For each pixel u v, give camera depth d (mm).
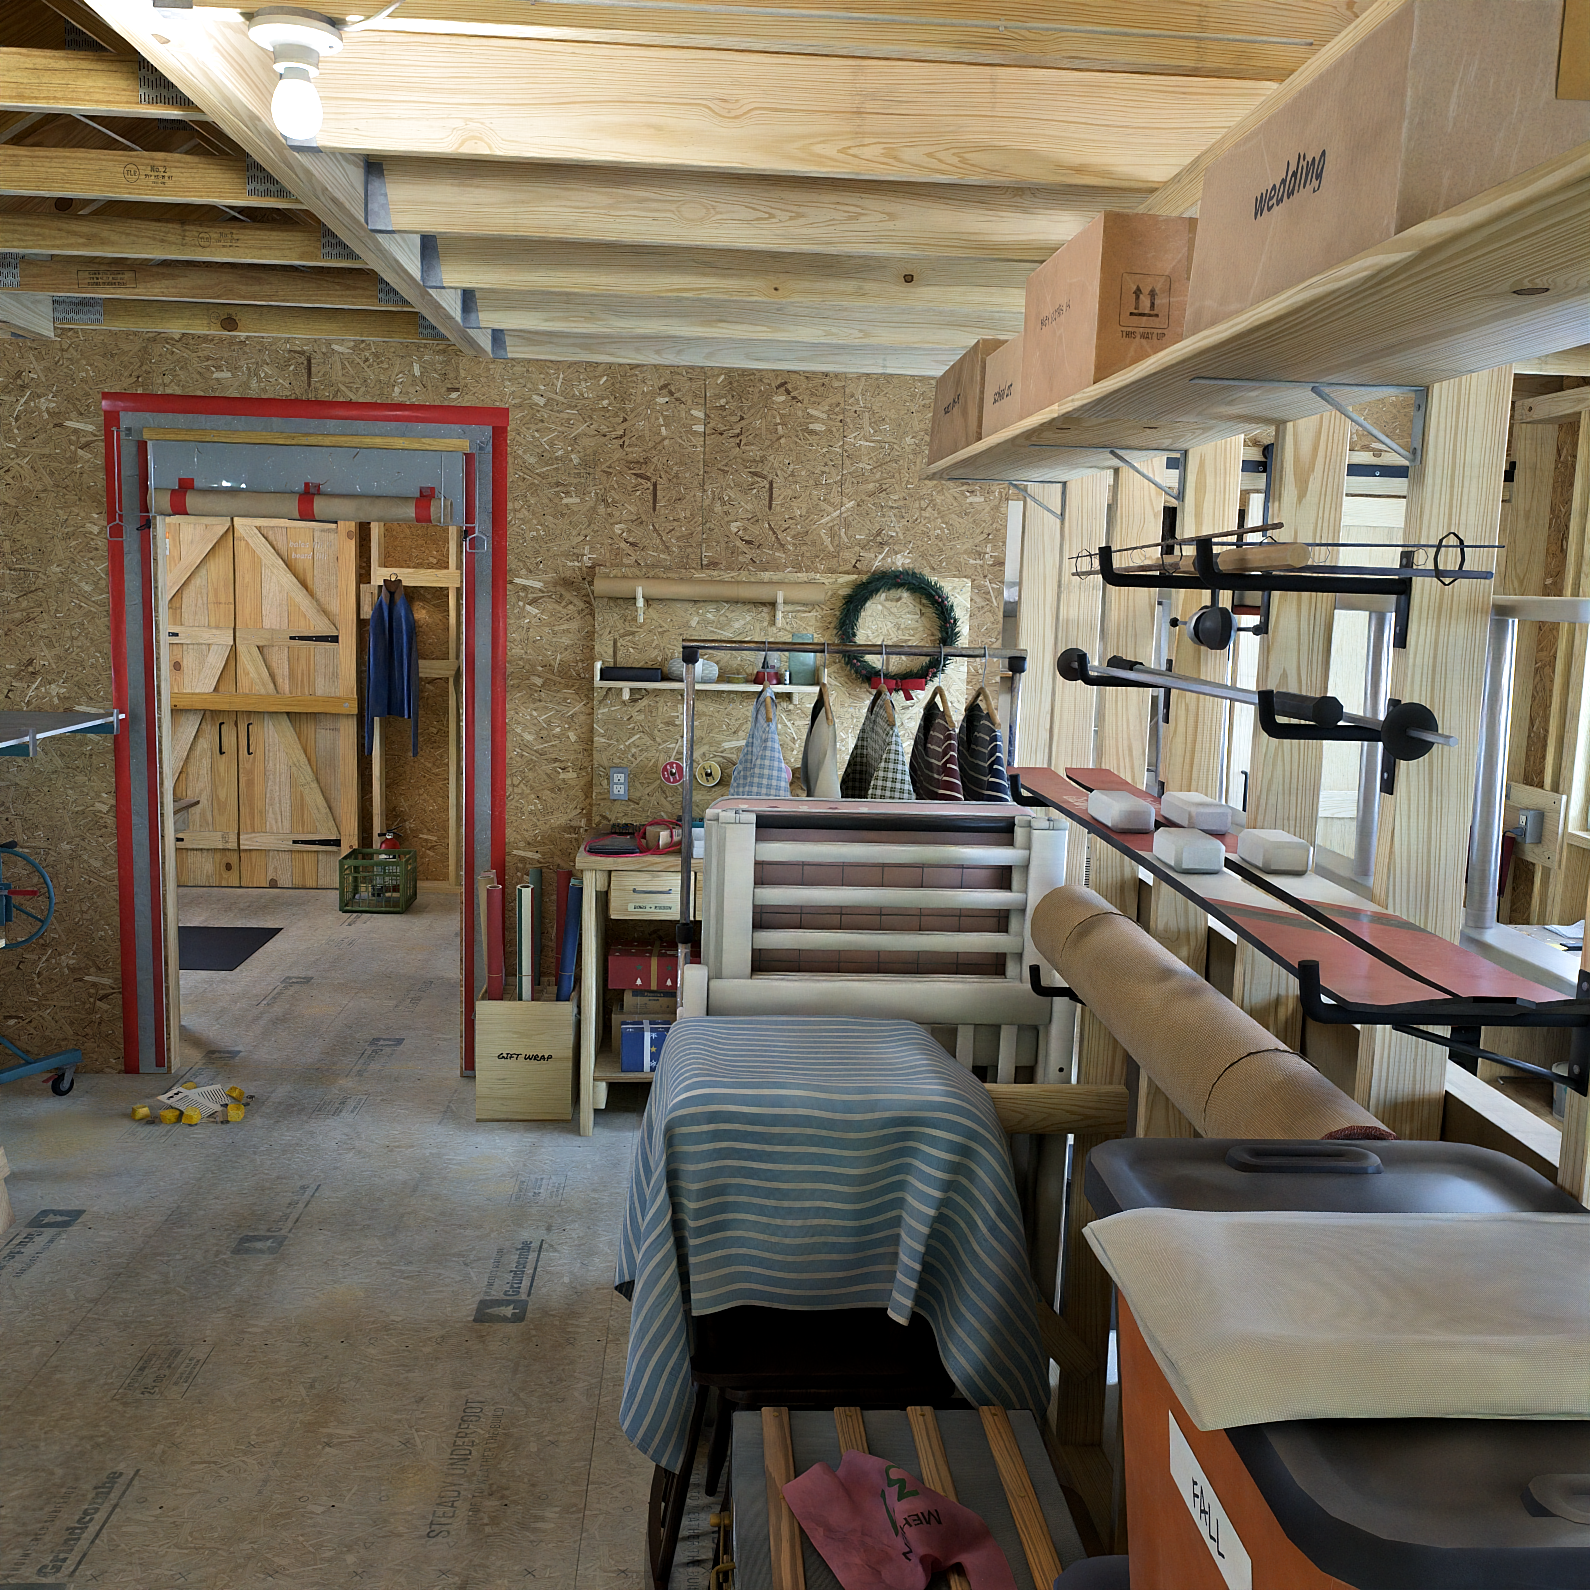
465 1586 2643
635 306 4322
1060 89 2558
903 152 2557
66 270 4213
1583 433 4765
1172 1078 1881
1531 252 973
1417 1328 1035
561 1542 2771
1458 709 1642
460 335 4477
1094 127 2571
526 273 3710
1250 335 1320
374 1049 5559
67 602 4966
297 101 1909
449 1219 4130
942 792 3218
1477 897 1726
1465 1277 1115
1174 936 2506
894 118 2548
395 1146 4638
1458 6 1053
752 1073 2483
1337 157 1171
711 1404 3148
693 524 5057
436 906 7944
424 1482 2940
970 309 3790
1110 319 1879
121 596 4971
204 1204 4175
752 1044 2648
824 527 5085
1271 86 2579
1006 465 2824
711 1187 2384
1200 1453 1136
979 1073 3048
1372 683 1996
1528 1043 4197
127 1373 3297
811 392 5019
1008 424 2460
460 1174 4440
